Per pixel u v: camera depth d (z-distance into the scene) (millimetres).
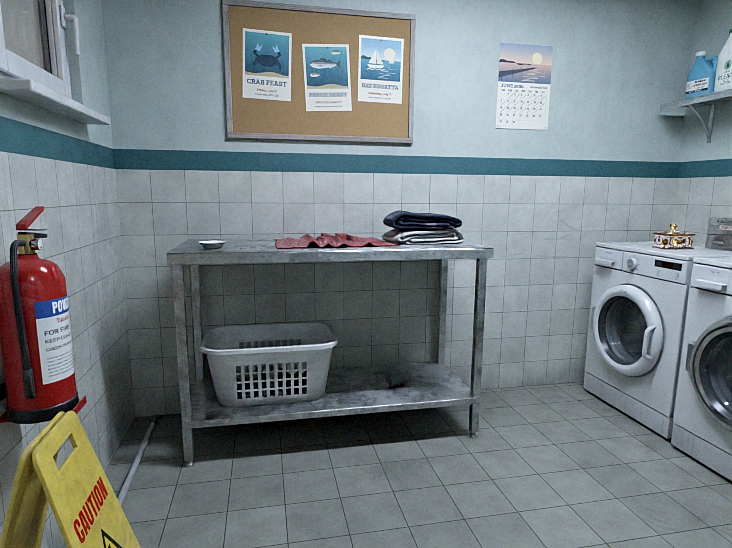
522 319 2764
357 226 2479
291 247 1954
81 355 1736
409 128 2435
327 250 1912
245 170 2328
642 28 2620
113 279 2129
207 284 2376
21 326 1105
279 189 2370
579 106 2622
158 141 2230
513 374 2812
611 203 2754
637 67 2653
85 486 1071
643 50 2643
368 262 2523
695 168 2700
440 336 2601
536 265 2724
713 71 2433
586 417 2452
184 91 2217
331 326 2344
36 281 1126
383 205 2488
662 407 2229
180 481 1885
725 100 2475
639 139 2729
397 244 2101
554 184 2663
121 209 2241
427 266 2595
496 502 1772
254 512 1706
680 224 2800
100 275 1961
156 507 1729
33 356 1142
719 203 2558
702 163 2656
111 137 2178
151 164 2240
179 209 2292
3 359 1149
